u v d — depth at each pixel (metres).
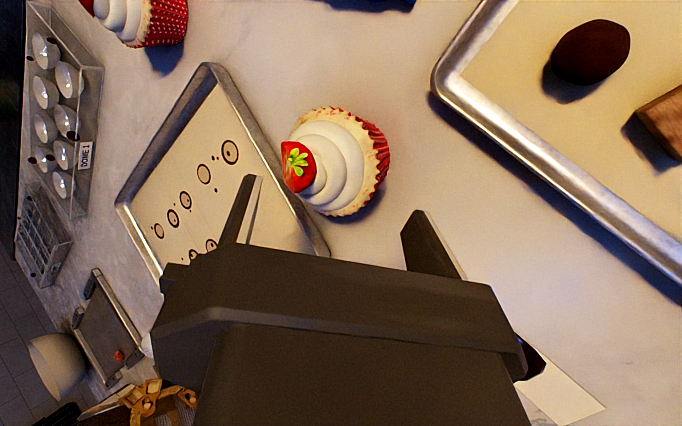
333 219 0.248
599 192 0.153
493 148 0.175
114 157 0.412
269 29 0.232
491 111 0.168
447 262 0.132
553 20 0.145
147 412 0.413
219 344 0.075
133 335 0.528
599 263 0.164
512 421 0.077
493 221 0.186
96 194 0.473
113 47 0.345
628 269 0.158
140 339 0.531
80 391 1.806
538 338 0.190
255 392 0.065
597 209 0.151
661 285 0.153
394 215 0.219
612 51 0.122
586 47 0.124
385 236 0.228
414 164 0.202
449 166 0.191
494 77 0.163
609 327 0.169
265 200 0.277
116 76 0.358
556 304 0.180
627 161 0.144
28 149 0.579
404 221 0.216
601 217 0.144
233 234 0.108
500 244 0.187
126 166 0.402
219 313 0.074
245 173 0.281
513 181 0.175
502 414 0.077
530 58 0.153
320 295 0.085
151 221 0.397
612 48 0.121
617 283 0.162
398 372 0.078
